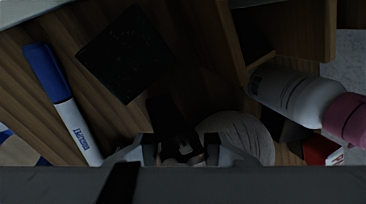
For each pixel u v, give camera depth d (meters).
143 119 0.195
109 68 0.127
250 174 0.072
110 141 0.194
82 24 0.144
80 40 0.148
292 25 0.111
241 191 0.064
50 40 0.142
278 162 0.299
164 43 0.132
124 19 0.118
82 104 0.170
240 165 0.088
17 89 0.149
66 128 0.175
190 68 0.186
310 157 0.237
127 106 0.184
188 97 0.200
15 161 0.985
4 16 0.122
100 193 0.059
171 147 0.111
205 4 0.108
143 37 0.125
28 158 0.999
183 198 0.062
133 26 0.120
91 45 0.118
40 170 0.078
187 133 0.120
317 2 0.090
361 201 0.058
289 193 0.062
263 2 0.105
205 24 0.123
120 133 0.194
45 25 0.137
